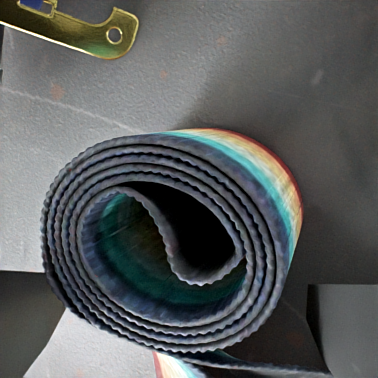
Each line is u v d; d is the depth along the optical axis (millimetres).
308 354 136
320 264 130
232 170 83
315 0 118
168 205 96
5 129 160
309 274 131
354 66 118
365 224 124
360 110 119
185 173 86
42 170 157
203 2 128
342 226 126
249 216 84
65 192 96
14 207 164
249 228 83
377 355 81
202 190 85
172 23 132
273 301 84
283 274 83
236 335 88
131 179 90
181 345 93
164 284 109
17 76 154
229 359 101
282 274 82
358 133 120
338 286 96
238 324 88
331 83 120
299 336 136
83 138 149
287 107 125
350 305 91
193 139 92
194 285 111
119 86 142
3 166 163
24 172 160
